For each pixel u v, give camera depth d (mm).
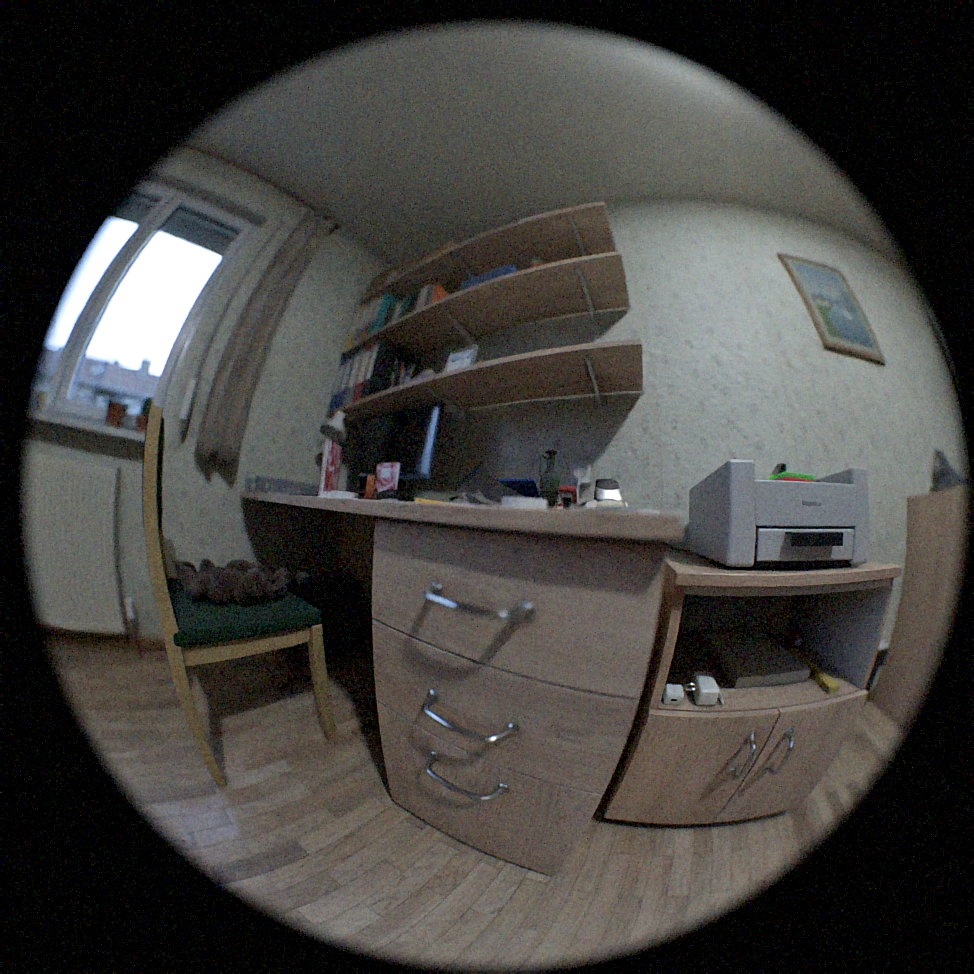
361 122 377
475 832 267
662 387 833
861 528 203
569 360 743
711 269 715
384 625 395
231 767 254
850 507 223
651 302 857
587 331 984
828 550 246
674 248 794
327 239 1067
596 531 248
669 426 815
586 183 837
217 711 411
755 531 334
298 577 973
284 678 757
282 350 1049
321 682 557
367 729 638
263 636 447
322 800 308
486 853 256
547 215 786
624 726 218
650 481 835
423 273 1180
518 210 1110
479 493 394
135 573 441
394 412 1136
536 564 292
